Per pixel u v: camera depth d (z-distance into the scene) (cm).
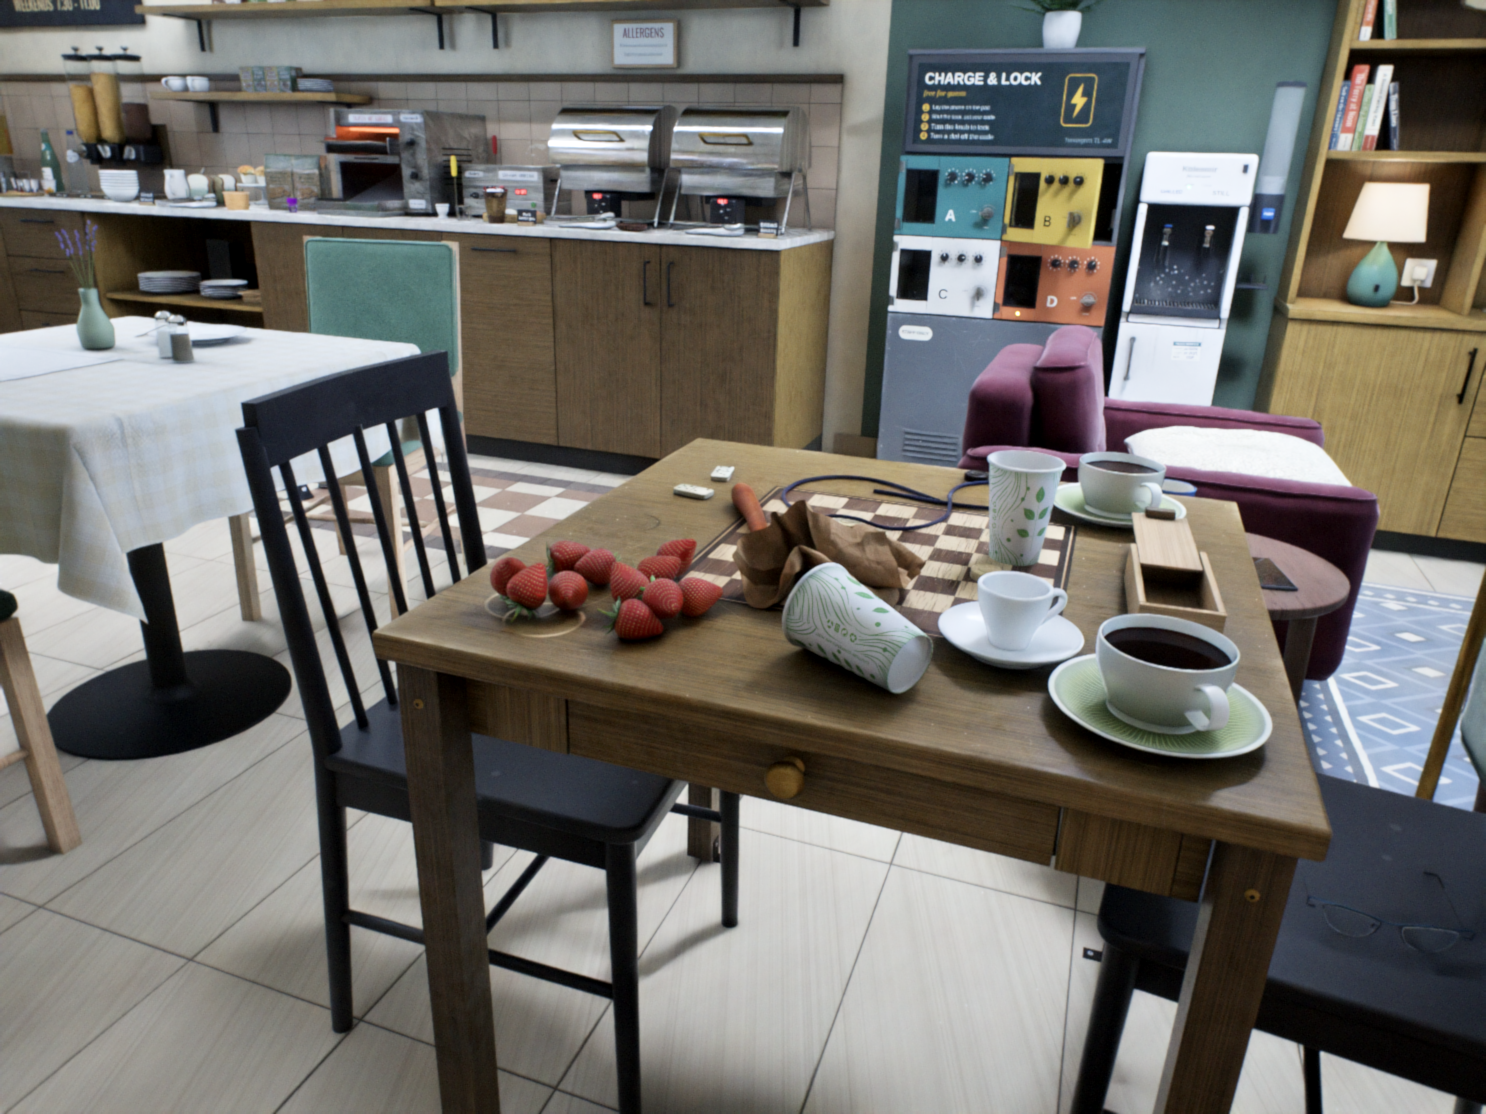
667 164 378.5
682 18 389.4
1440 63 314.3
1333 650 197.8
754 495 122.7
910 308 363.8
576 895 168.6
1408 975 93.9
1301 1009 94.3
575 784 118.9
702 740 87.4
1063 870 79.7
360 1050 138.3
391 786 122.2
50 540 157.2
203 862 173.7
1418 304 336.2
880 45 368.6
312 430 121.2
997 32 354.4
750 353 352.4
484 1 388.3
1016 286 378.0
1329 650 197.8
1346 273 340.8
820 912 166.3
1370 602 293.3
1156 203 323.9
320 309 278.7
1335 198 335.0
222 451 174.1
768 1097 133.0
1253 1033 145.2
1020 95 329.6
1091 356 226.6
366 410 131.1
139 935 157.3
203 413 170.3
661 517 121.3
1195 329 330.7
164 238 474.6
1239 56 332.7
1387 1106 134.4
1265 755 75.0
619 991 119.7
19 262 457.4
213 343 213.5
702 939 159.8
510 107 423.6
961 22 357.2
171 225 477.0
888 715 79.0
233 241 494.2
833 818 190.3
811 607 84.3
